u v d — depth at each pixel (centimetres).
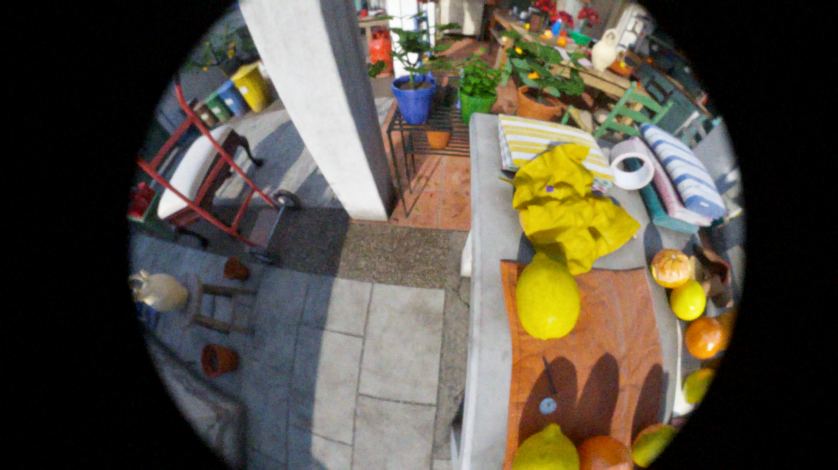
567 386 19.4
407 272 107.9
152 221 85.3
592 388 18.9
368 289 103.4
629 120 111.7
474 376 20.9
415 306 100.2
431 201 128.2
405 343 92.0
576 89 46.4
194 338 80.0
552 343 22.0
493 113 72.9
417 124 68.1
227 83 155.3
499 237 28.5
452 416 76.6
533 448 13.4
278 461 56.5
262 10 23.1
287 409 72.2
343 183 90.5
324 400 77.0
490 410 18.8
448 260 111.5
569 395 18.8
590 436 15.8
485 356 21.6
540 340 22.2
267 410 69.8
